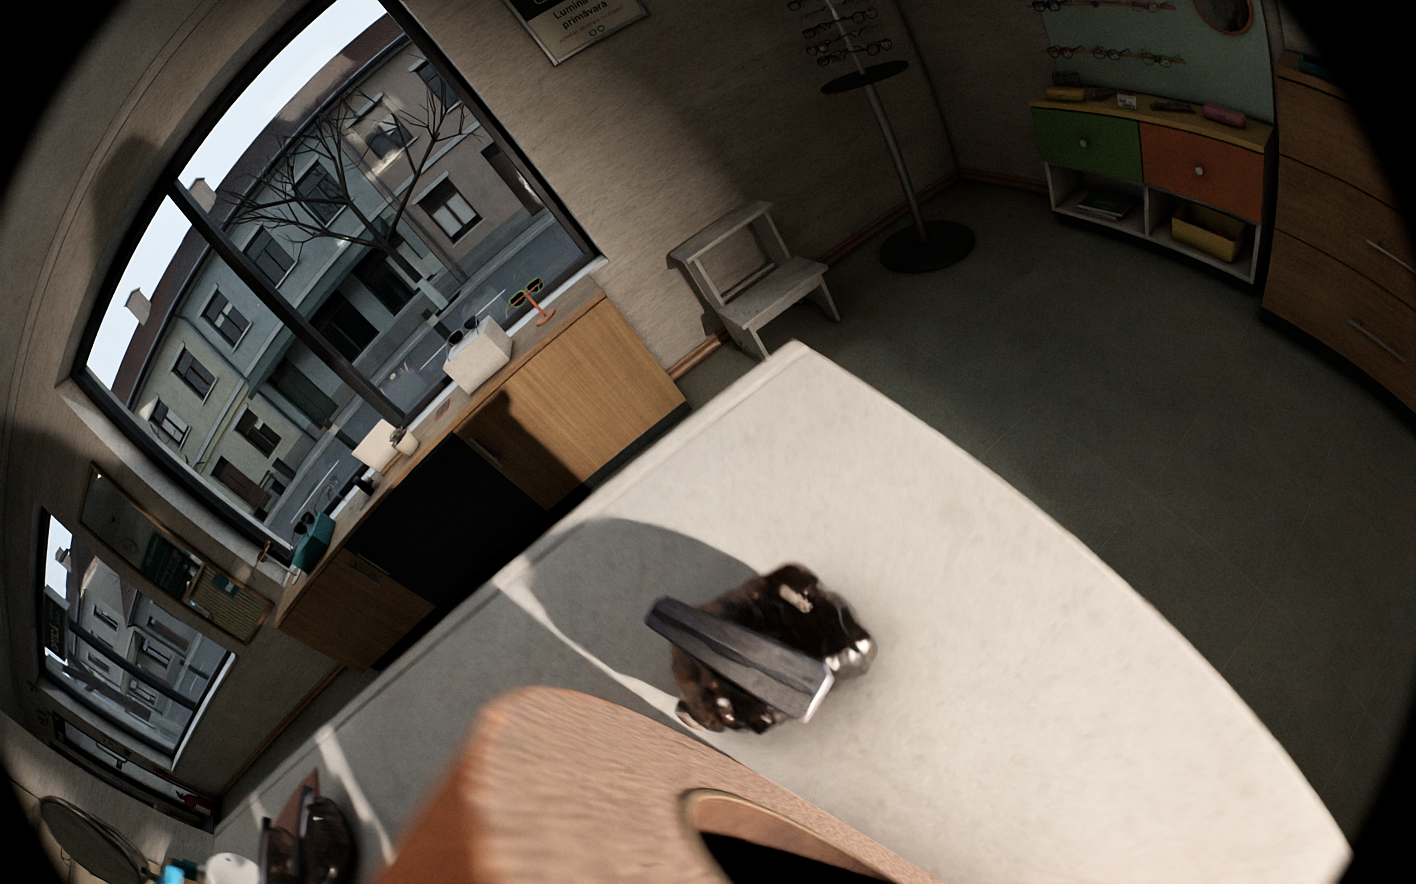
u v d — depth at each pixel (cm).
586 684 23.7
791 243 193.3
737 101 149.9
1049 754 11.6
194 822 247.0
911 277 169.5
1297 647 39.0
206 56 57.8
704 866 5.6
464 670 29.6
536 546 33.7
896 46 149.6
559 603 28.7
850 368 156.4
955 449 20.9
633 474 32.8
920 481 21.0
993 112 148.5
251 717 213.4
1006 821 11.0
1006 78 127.4
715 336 205.1
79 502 100.8
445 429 147.8
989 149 168.2
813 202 185.3
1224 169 59.1
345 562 156.8
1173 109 66.5
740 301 171.3
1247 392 69.7
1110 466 88.3
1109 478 87.0
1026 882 9.3
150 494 125.9
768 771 16.5
